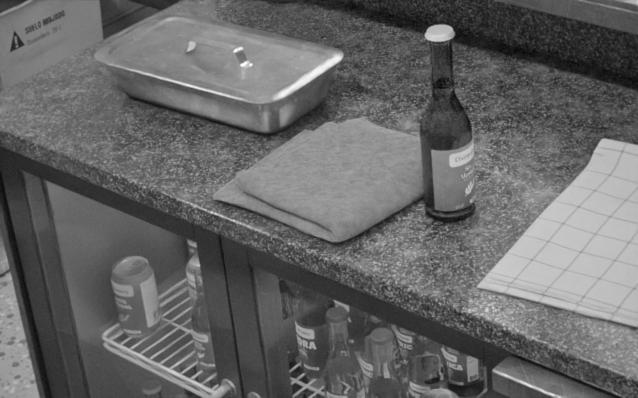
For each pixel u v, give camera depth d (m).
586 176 1.799
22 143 2.041
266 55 2.044
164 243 2.425
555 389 1.531
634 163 1.804
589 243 1.678
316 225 1.750
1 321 3.291
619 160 1.813
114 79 2.166
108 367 2.403
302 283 1.820
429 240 1.724
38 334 2.319
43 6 3.985
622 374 1.486
